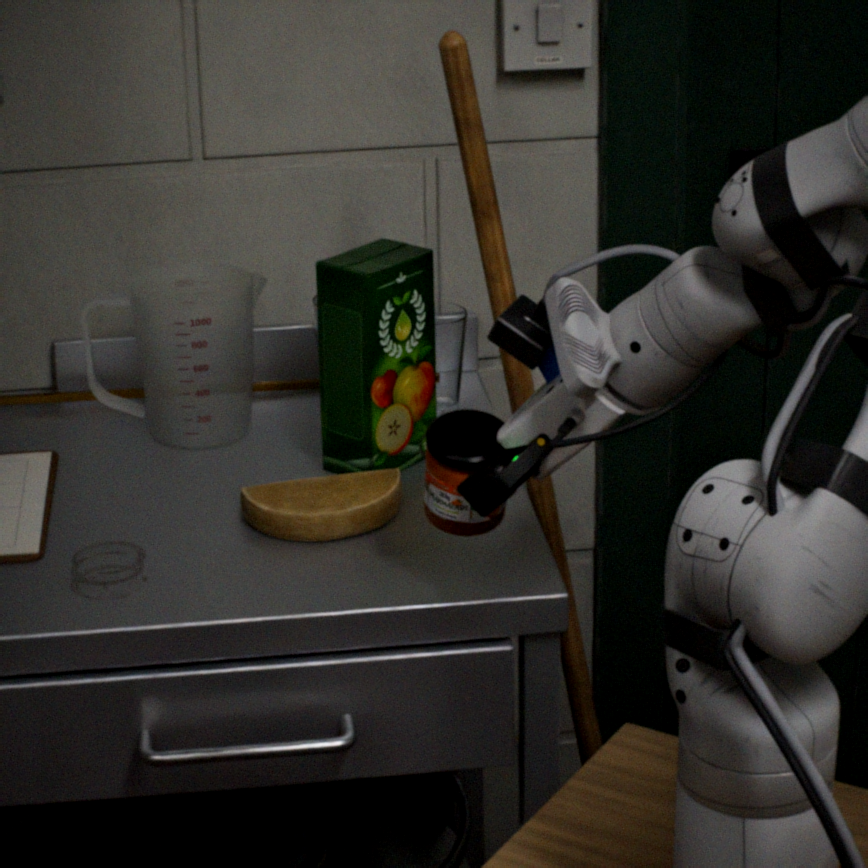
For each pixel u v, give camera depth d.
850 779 2.451
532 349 1.444
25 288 1.940
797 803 1.124
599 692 2.185
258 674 1.563
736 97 2.090
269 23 1.872
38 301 1.947
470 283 2.001
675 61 1.920
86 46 1.856
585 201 1.983
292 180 1.934
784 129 2.111
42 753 1.566
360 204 1.953
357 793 2.102
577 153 1.963
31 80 1.861
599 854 1.336
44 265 1.934
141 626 1.542
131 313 1.965
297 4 1.868
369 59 1.899
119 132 1.893
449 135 1.939
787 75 2.088
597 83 1.938
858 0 2.066
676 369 1.383
